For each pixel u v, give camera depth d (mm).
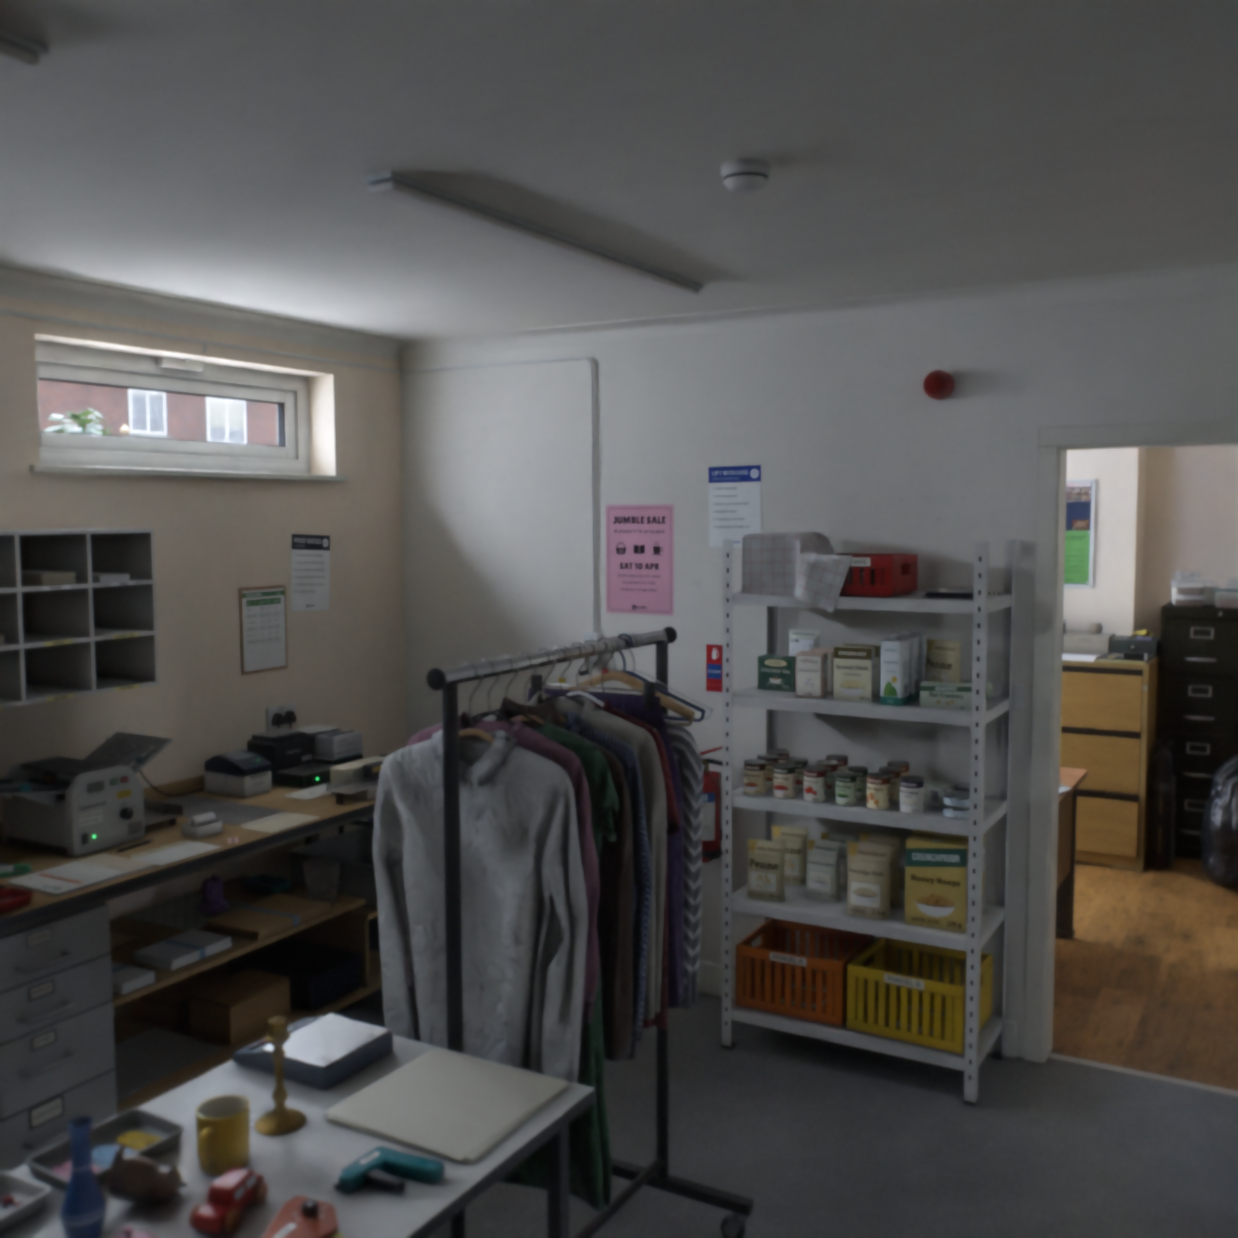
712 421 4515
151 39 1870
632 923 2521
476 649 5122
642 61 1968
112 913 4057
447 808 2325
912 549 4181
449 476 5127
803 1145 3552
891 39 1881
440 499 5159
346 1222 1783
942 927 3851
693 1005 4565
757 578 4070
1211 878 6003
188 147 2420
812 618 4377
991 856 4123
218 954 3685
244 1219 1792
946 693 3797
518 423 4938
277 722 4630
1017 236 3226
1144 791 6190
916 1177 3379
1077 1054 4142
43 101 2149
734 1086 3919
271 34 1853
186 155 2474
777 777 4075
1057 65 1992
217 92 2106
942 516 4123
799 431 4351
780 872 4128
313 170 2585
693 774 2714
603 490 4765
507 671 2463
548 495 4892
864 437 4236
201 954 3648
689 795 2715
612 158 2505
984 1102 3807
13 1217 1770
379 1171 1882
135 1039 3845
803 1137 3597
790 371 4352
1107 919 5513
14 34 1841
